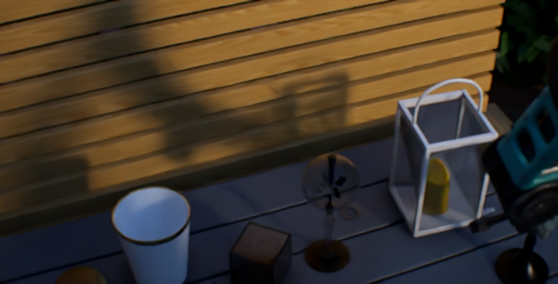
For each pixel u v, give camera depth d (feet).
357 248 4.665
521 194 2.857
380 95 5.607
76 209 5.205
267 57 5.061
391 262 4.581
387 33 5.297
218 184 5.077
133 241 4.047
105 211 5.356
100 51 4.578
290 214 4.878
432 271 4.526
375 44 5.315
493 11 5.530
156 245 4.062
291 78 5.223
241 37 4.891
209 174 5.455
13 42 4.326
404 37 5.372
